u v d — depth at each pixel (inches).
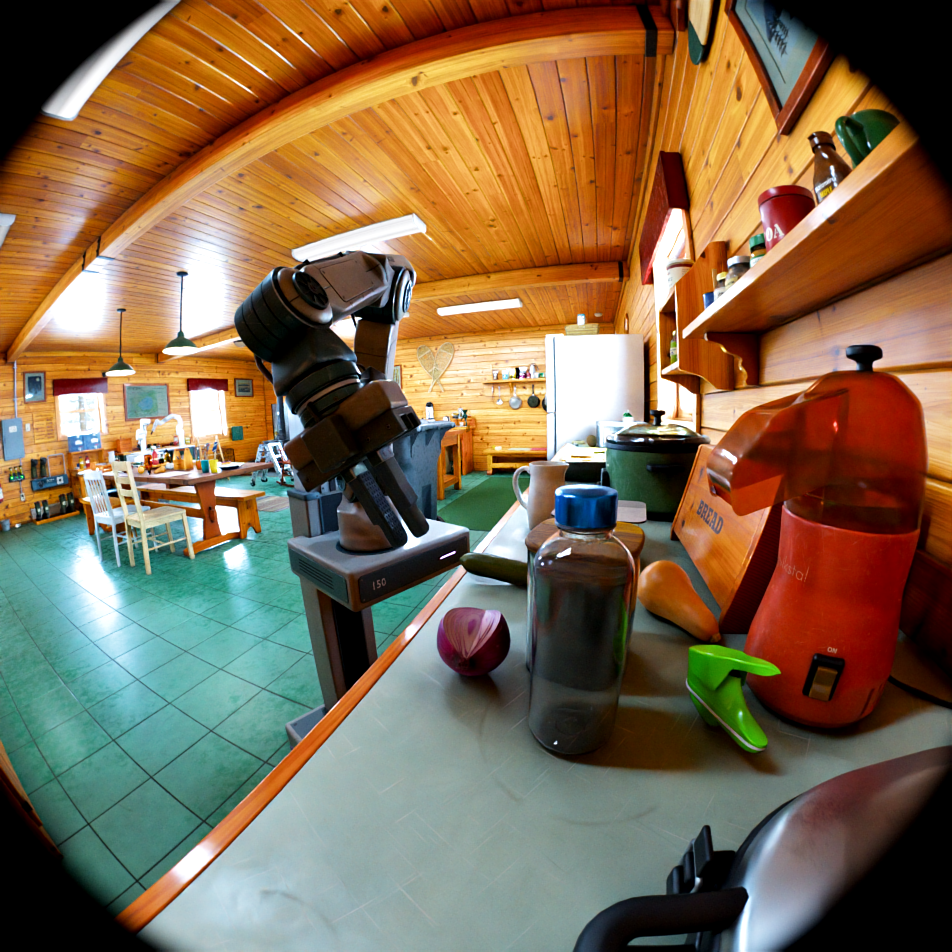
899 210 6.76
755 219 26.84
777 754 7.84
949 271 7.31
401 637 16.25
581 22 31.57
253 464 134.87
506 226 112.31
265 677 60.62
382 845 6.83
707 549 18.89
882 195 6.54
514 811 7.83
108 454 210.52
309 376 11.22
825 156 11.01
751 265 22.18
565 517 9.00
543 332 263.23
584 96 52.29
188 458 128.99
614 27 30.46
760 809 6.30
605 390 107.49
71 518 167.36
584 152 71.12
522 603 19.05
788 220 15.24
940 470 9.87
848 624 7.68
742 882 2.98
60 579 89.37
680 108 38.67
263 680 59.73
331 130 60.34
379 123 60.33
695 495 23.59
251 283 142.54
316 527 35.59
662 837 6.42
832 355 18.88
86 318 131.75
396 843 6.92
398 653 15.07
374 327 24.60
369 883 5.78
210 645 68.64
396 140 66.72
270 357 12.03
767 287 18.38
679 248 73.53
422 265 144.76
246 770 39.95
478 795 8.39
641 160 71.40
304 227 102.58
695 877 3.69
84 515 175.09
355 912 5.01
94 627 67.51
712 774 7.90
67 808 23.20
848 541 7.72
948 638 7.68
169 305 147.63
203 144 54.18
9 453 138.40
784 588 9.86
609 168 76.66
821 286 16.22
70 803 24.21
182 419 269.99
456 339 284.45
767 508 13.44
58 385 168.22
